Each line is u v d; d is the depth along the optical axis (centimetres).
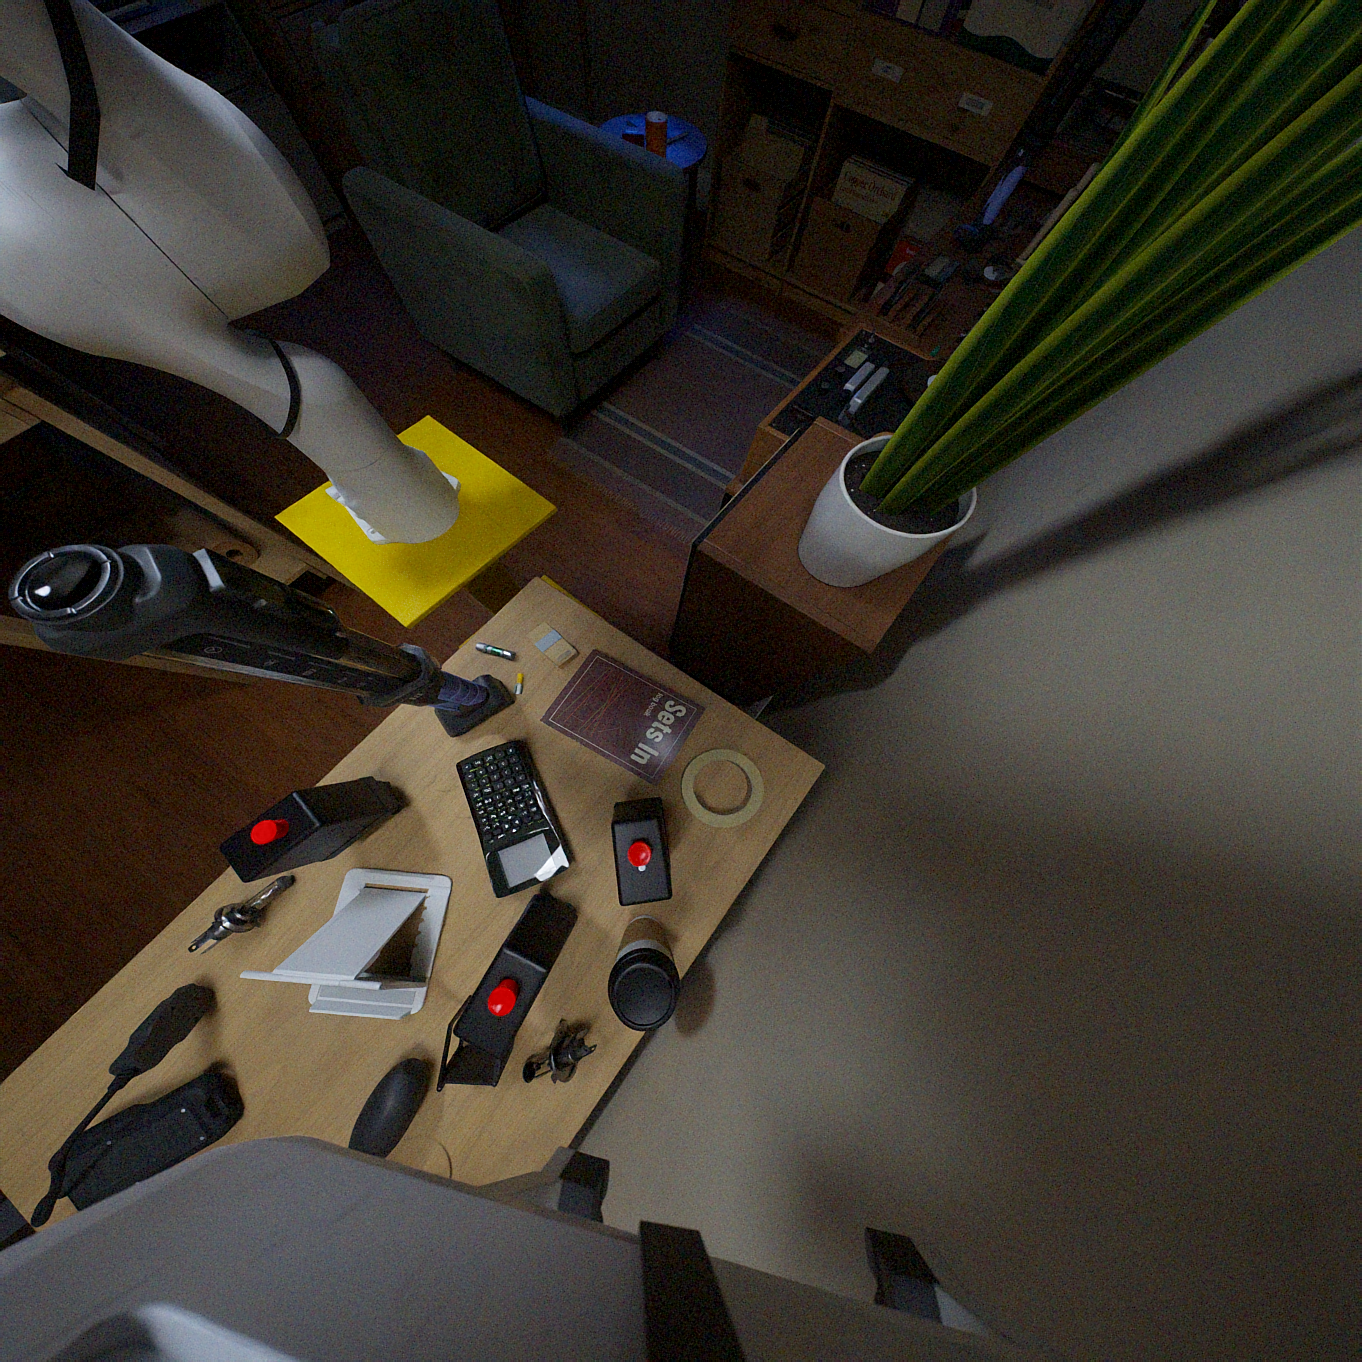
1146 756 19.2
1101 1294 10.7
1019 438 29.0
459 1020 27.9
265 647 18.3
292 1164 6.3
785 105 160.3
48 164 22.4
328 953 32.9
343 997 37.8
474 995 28.3
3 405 60.6
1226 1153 10.6
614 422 162.4
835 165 155.1
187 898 109.7
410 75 95.4
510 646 48.8
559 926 34.5
